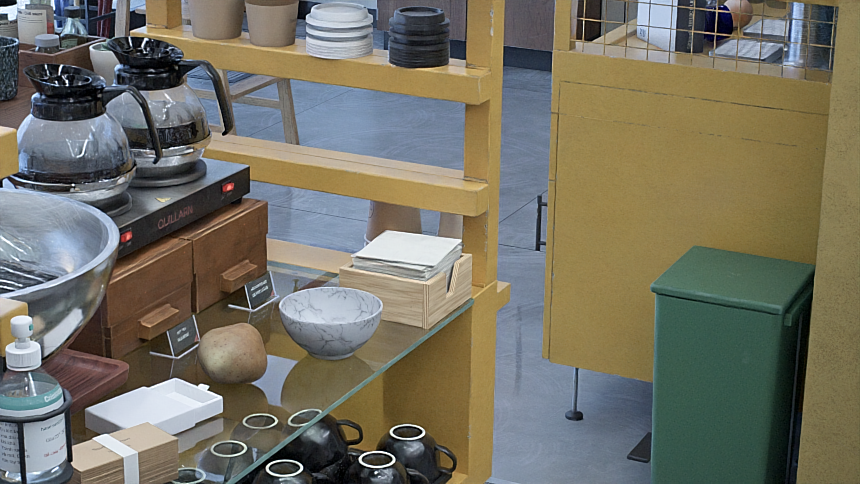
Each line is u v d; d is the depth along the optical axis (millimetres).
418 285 2397
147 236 2349
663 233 4041
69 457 1599
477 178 2518
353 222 5706
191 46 2618
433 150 6490
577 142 4071
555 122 4083
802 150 3843
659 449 3853
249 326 2220
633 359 4166
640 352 4153
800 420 4337
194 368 2782
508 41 7613
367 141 6589
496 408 4378
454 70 2455
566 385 4516
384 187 2541
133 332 2315
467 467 2610
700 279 3766
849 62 3387
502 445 4183
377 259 2437
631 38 4333
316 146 6517
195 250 2418
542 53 7636
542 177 6195
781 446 3864
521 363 4645
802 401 4009
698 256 3902
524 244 5529
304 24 8459
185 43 2621
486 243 2542
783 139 3854
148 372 2812
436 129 6757
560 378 4557
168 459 1962
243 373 2187
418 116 6929
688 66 3903
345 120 6859
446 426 2605
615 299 4142
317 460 2504
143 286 2319
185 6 6124
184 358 2785
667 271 3809
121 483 1927
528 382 4530
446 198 2502
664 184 4006
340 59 2514
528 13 7535
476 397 2591
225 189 2495
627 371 4182
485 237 2539
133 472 1933
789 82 3813
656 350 3785
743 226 3952
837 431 3612
